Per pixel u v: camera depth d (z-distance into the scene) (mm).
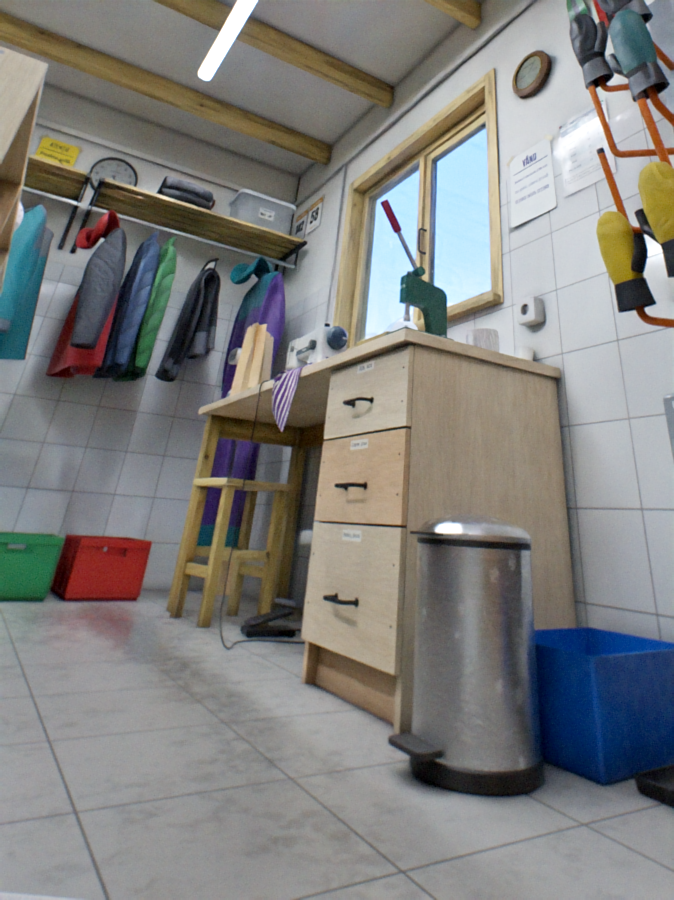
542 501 1483
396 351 1489
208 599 2028
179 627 1974
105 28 3180
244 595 2899
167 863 634
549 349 1764
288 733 1049
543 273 1893
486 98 2532
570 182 1922
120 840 672
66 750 912
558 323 1768
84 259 3335
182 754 926
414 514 1273
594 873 670
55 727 1004
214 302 3190
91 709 1107
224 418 2682
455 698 912
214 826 716
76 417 3002
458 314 2153
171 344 3066
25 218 2697
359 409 1546
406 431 1347
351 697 1266
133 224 3574
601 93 1955
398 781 879
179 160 3922
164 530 3018
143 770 859
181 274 3616
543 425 1590
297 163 4270
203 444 2589
